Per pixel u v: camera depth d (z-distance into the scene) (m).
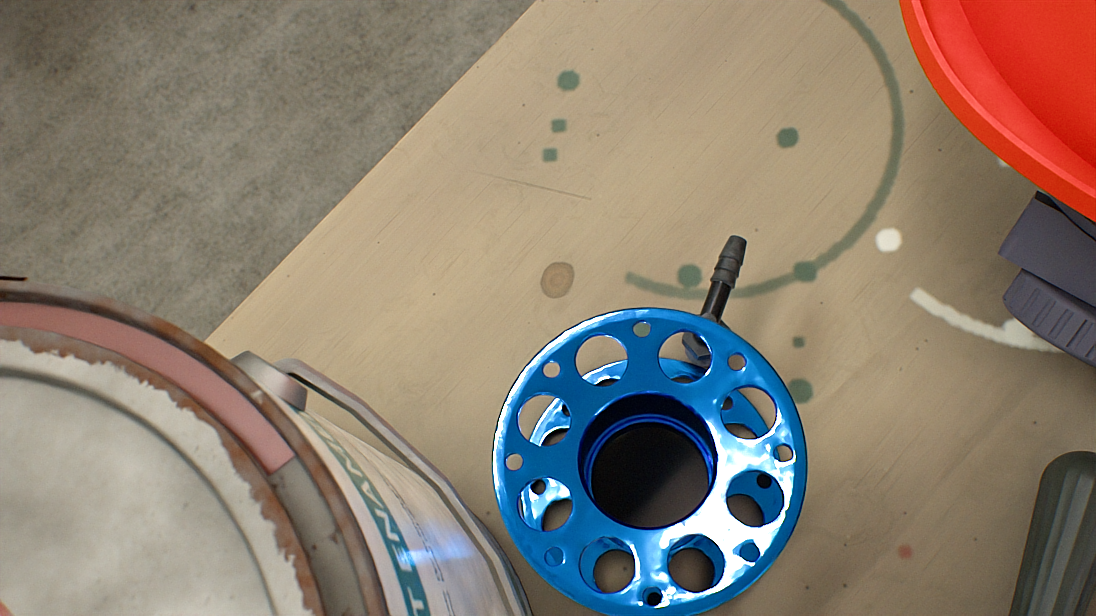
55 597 0.165
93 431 0.174
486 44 1.251
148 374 0.172
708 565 0.338
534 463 0.292
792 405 0.287
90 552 0.168
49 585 0.166
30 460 0.174
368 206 0.389
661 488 0.347
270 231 1.212
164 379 0.172
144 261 1.219
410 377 0.368
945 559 0.330
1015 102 0.275
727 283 0.330
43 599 0.166
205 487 0.169
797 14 0.391
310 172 1.228
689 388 0.295
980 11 0.284
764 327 0.359
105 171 1.260
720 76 0.388
